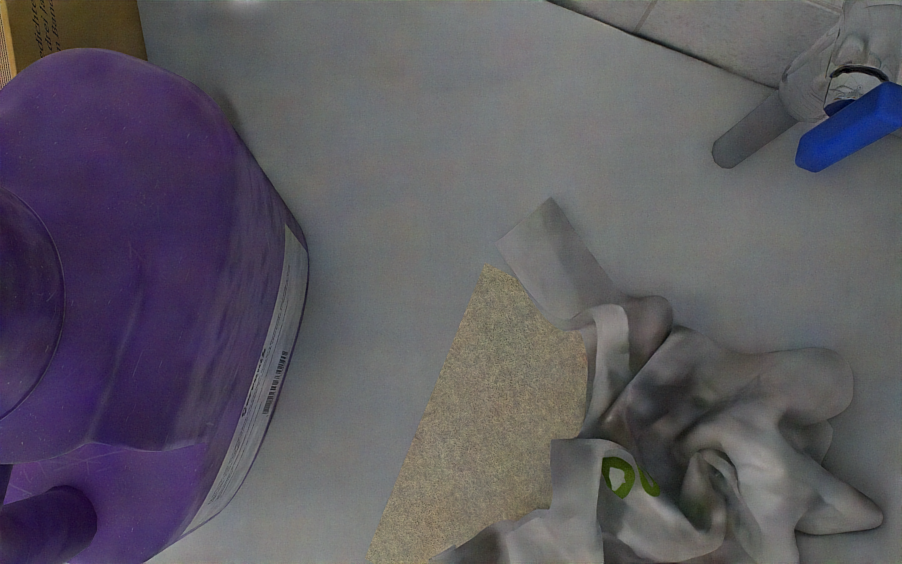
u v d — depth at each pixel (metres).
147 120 0.234
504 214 0.450
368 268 0.443
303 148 0.451
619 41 0.466
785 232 0.455
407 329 0.440
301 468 0.428
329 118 0.453
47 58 0.245
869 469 0.440
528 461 0.431
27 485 0.304
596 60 0.464
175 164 0.234
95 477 0.301
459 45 0.462
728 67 0.468
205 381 0.266
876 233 0.457
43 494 0.290
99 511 0.303
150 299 0.226
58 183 0.211
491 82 0.460
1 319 0.163
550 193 0.453
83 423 0.208
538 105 0.459
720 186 0.457
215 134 0.248
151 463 0.299
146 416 0.231
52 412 0.201
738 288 0.450
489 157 0.454
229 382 0.301
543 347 0.439
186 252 0.235
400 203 0.449
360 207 0.448
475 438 0.431
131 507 0.303
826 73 0.319
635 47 0.466
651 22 0.453
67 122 0.225
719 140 0.450
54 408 0.201
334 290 0.441
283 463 0.428
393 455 0.431
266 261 0.312
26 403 0.195
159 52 0.455
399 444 0.432
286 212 0.368
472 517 0.426
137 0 0.458
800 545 0.433
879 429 0.443
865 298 0.452
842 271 0.453
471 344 0.438
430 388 0.436
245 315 0.295
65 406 0.202
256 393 0.358
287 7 0.461
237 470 0.378
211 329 0.255
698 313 0.447
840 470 0.439
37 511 0.267
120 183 0.219
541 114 0.458
